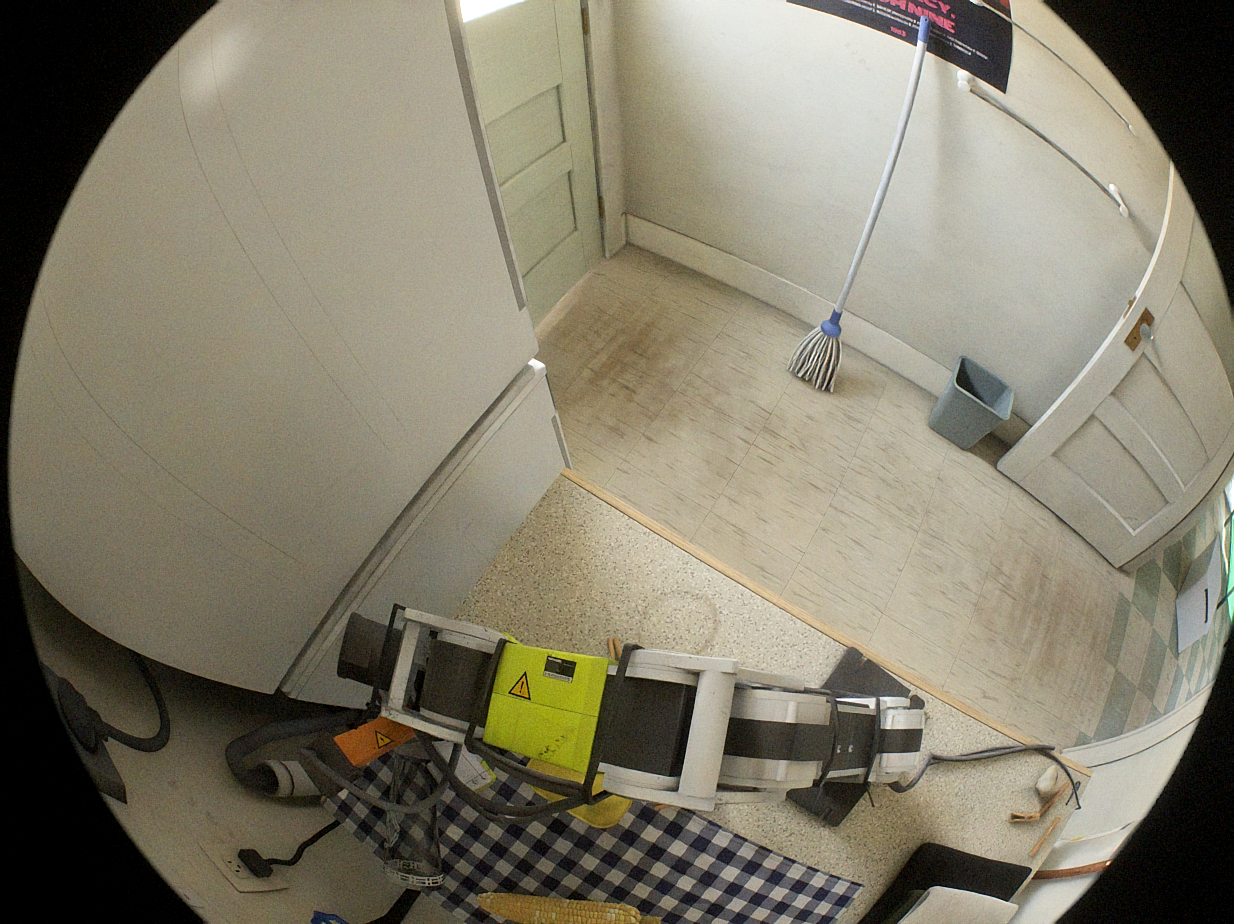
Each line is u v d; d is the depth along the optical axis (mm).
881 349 1763
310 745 325
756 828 479
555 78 1236
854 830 465
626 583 610
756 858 461
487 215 521
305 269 362
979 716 508
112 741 202
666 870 461
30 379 91
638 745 250
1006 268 1180
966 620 1405
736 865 459
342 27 227
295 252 343
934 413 1642
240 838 323
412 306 503
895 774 367
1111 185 644
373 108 318
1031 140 790
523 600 604
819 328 1638
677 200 1797
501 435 800
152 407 274
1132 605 1319
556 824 489
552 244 1762
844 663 548
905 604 1446
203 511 366
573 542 633
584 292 1999
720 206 1710
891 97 1001
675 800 223
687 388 1792
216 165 223
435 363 584
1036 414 1477
